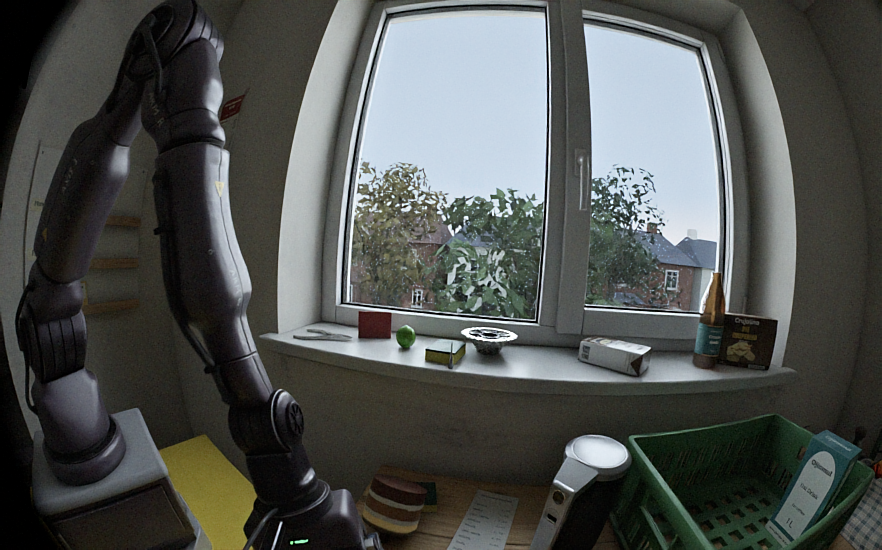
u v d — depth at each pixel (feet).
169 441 1.691
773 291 1.644
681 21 1.838
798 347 1.416
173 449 1.010
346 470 1.824
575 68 1.956
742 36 1.423
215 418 1.979
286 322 1.898
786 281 1.495
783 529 0.576
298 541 0.443
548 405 1.644
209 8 1.344
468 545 1.070
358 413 1.774
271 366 1.835
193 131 0.343
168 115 0.303
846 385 1.311
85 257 0.292
